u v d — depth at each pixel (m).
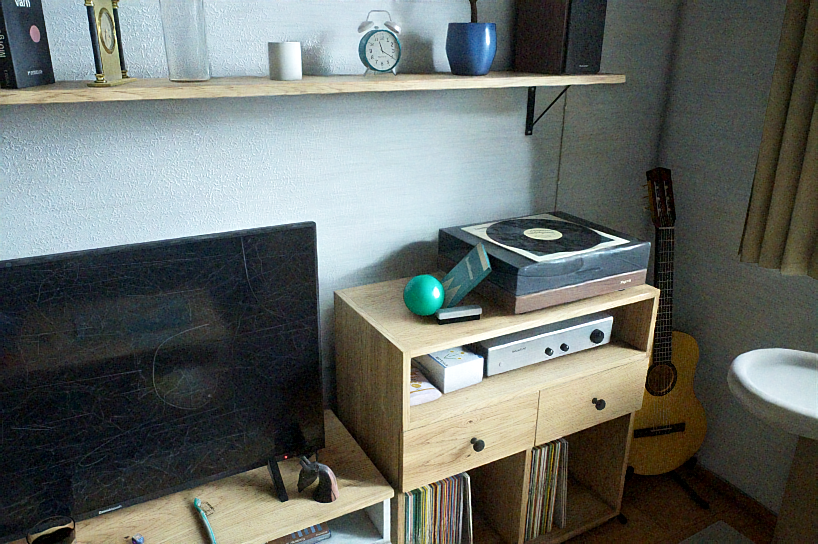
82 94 1.129
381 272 1.828
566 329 1.710
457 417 1.514
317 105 1.586
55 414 1.233
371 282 1.822
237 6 1.428
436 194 1.834
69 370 1.219
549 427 1.686
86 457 1.288
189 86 1.210
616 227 2.232
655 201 1.976
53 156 1.348
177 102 1.431
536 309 1.597
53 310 1.173
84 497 1.312
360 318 1.560
